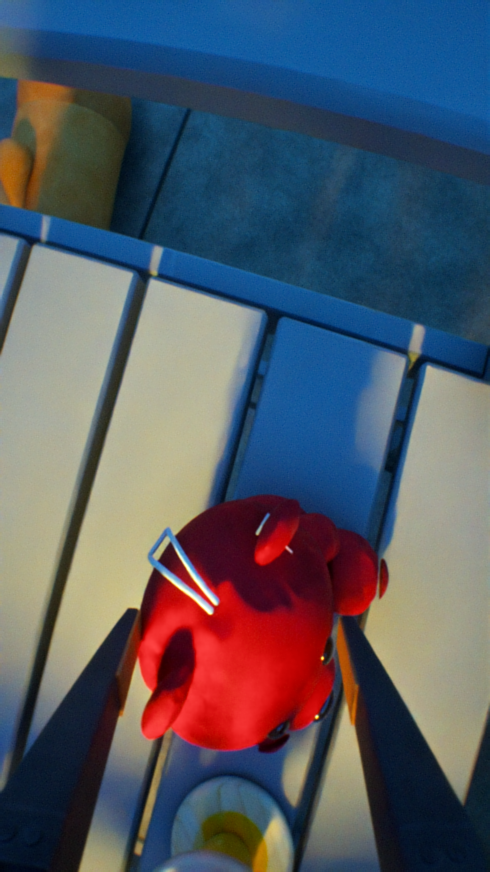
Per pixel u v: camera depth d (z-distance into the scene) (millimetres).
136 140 851
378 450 312
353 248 778
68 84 158
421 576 302
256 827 290
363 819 292
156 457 332
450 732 290
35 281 358
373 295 766
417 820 109
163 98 151
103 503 334
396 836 107
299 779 299
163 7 138
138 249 375
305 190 799
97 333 347
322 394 321
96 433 346
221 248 809
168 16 137
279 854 287
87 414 342
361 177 788
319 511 314
